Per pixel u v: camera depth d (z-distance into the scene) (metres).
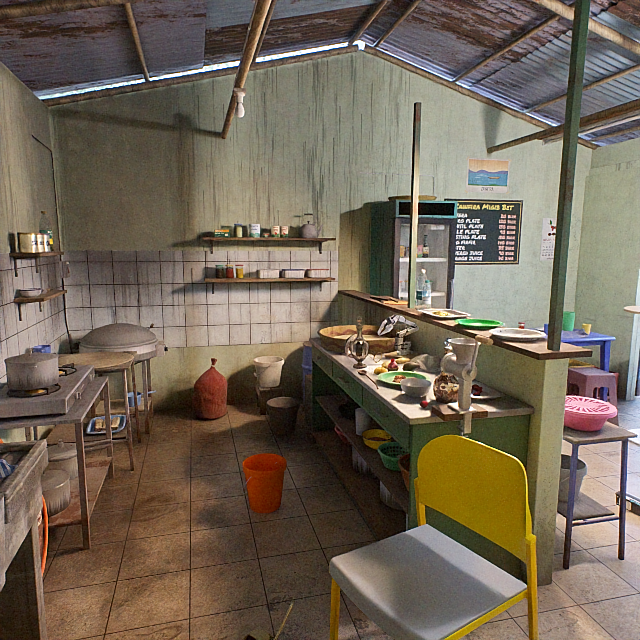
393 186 4.970
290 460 3.645
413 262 3.512
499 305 5.480
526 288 5.533
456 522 2.215
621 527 2.496
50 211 4.027
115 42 3.503
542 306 5.620
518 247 5.410
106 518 2.880
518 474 1.655
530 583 1.602
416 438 2.100
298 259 4.834
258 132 4.570
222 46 4.095
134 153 4.341
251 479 2.887
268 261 4.765
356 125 4.785
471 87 5.070
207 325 4.713
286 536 2.701
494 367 2.504
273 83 4.539
